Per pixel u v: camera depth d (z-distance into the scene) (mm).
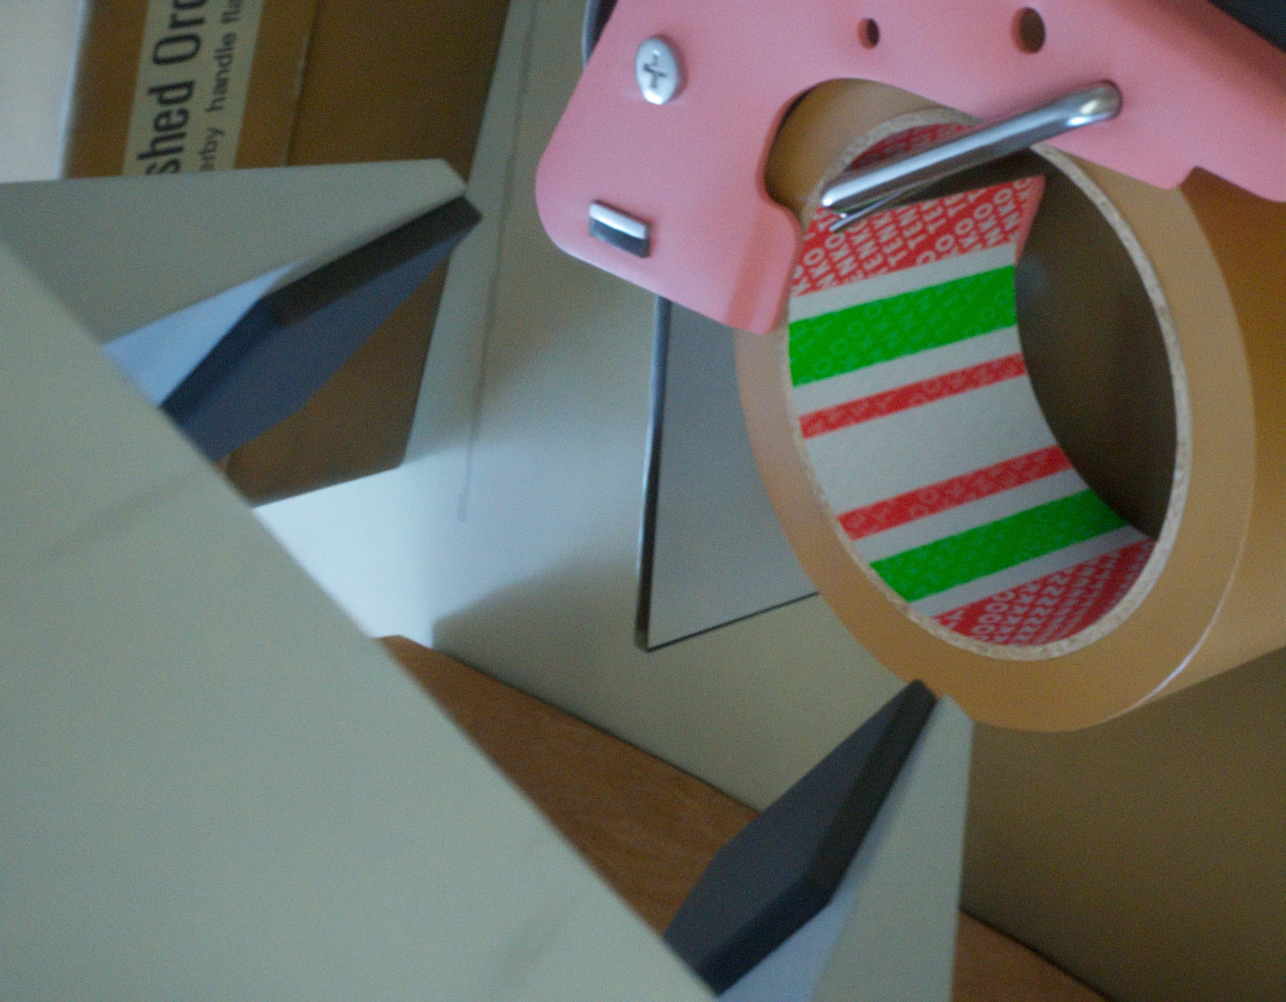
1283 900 462
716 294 441
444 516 615
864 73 407
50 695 78
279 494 601
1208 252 373
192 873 78
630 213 452
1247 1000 473
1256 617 395
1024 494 459
